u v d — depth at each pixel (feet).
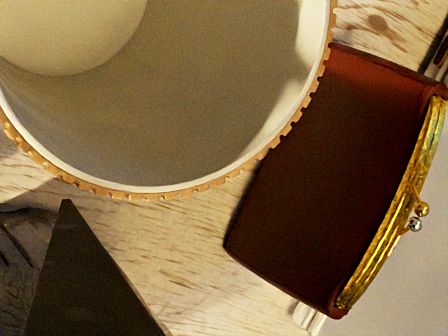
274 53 0.888
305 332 1.374
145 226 1.212
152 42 1.080
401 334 1.354
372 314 1.318
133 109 0.978
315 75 0.842
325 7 0.827
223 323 1.305
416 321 1.360
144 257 1.223
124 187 0.785
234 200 1.262
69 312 0.391
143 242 1.217
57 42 1.084
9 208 1.123
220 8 0.979
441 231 1.337
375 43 1.299
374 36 1.295
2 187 1.113
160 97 0.984
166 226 1.226
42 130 0.814
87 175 0.767
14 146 1.107
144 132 0.920
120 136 0.911
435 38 1.343
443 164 1.306
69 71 1.100
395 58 1.320
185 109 0.940
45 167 0.757
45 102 0.957
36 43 1.074
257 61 0.907
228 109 0.900
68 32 1.087
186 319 1.276
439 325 1.384
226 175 0.827
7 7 1.048
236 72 0.927
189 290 1.266
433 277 1.353
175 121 0.928
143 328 0.374
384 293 1.318
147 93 1.003
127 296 0.403
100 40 1.107
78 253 0.451
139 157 0.860
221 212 1.257
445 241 1.345
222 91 0.927
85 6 1.088
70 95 1.024
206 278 1.273
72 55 1.097
